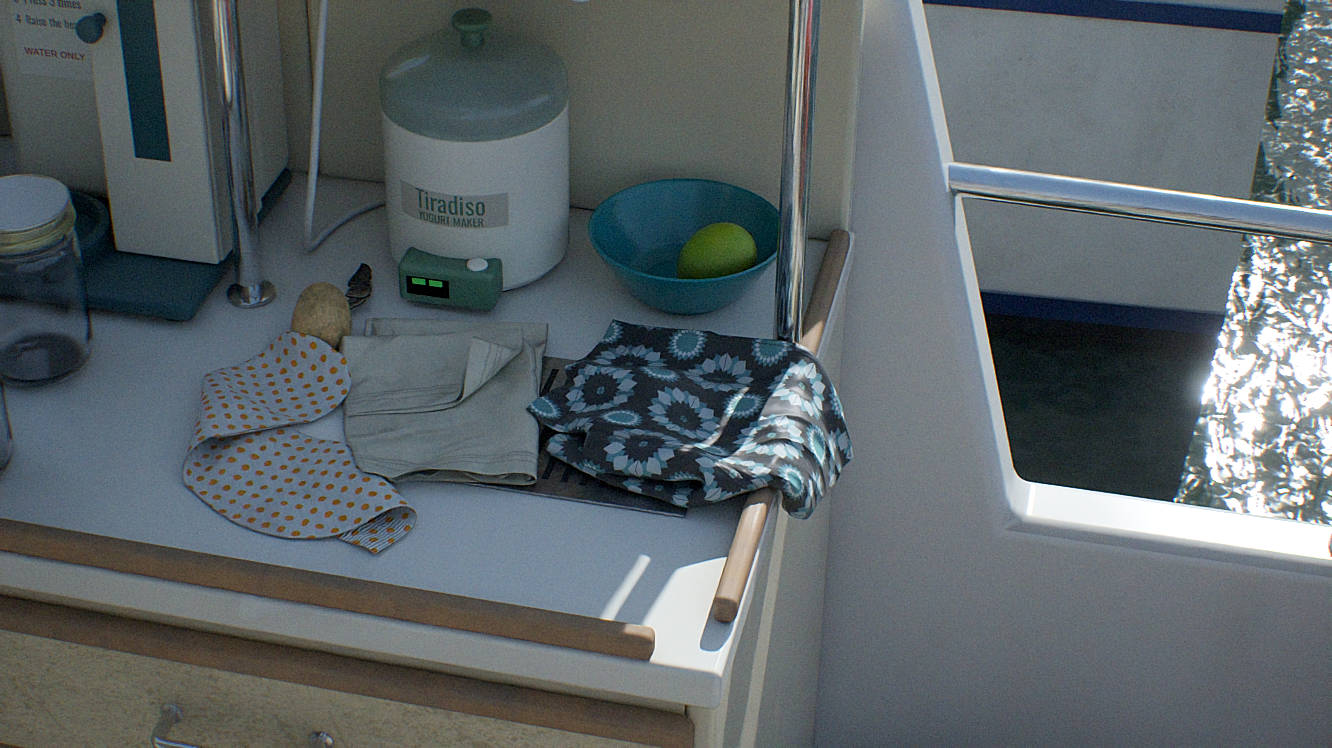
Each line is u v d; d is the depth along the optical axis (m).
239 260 1.535
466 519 1.361
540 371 1.471
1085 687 1.860
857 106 1.579
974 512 1.787
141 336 1.517
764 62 1.562
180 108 1.487
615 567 1.326
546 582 1.314
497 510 1.368
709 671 1.254
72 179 1.613
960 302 1.691
